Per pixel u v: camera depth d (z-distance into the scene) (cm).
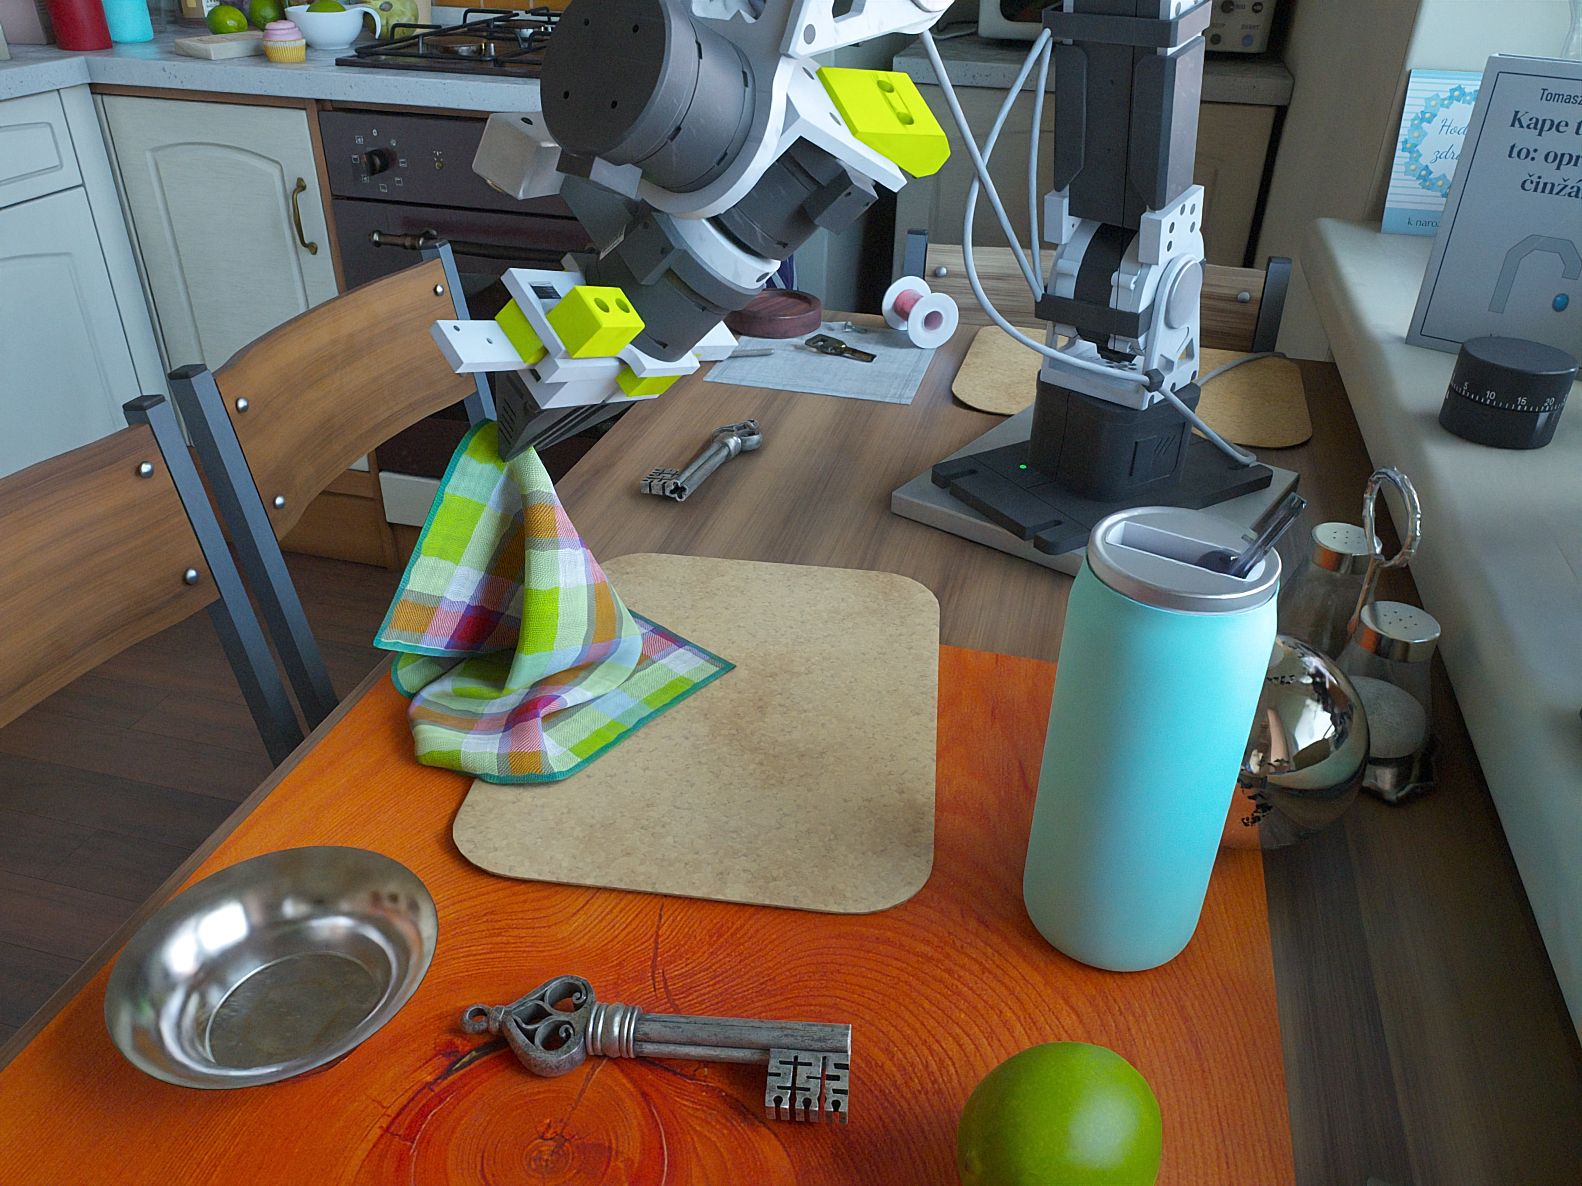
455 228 184.2
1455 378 75.6
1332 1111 43.9
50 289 186.7
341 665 196.3
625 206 50.7
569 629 60.2
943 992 48.1
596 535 80.0
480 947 49.6
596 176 41.1
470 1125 42.6
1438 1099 44.4
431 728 59.2
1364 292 101.7
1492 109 81.4
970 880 53.4
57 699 186.9
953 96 61.5
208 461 87.8
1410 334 90.1
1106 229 73.3
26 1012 136.7
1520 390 72.3
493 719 61.3
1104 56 65.8
